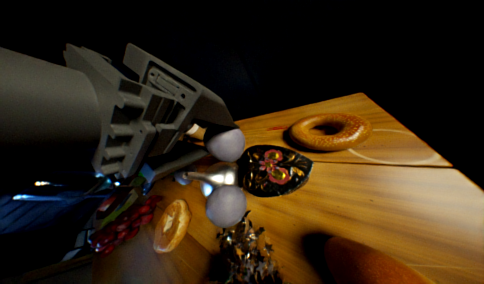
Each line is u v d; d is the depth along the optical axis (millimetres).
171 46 737
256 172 136
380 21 465
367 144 134
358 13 456
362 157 128
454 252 71
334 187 123
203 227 169
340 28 505
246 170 146
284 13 491
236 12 515
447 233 76
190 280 132
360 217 99
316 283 88
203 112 50
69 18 658
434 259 72
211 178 171
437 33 459
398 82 673
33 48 914
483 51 397
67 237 1226
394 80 658
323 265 92
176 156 98
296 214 123
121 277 182
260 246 121
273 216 133
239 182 179
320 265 93
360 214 101
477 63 429
